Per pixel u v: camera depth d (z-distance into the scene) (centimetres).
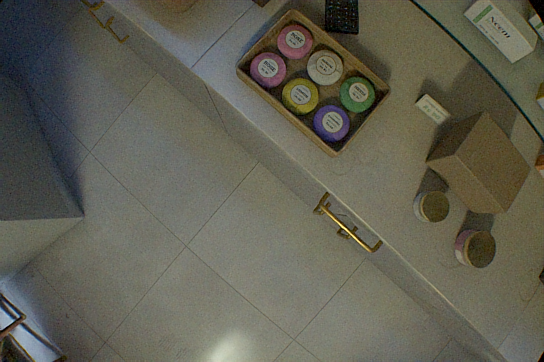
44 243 146.2
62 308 153.3
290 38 68.7
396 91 71.2
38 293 153.5
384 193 70.2
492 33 38.6
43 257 154.4
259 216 155.7
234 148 157.1
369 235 89.4
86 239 155.0
